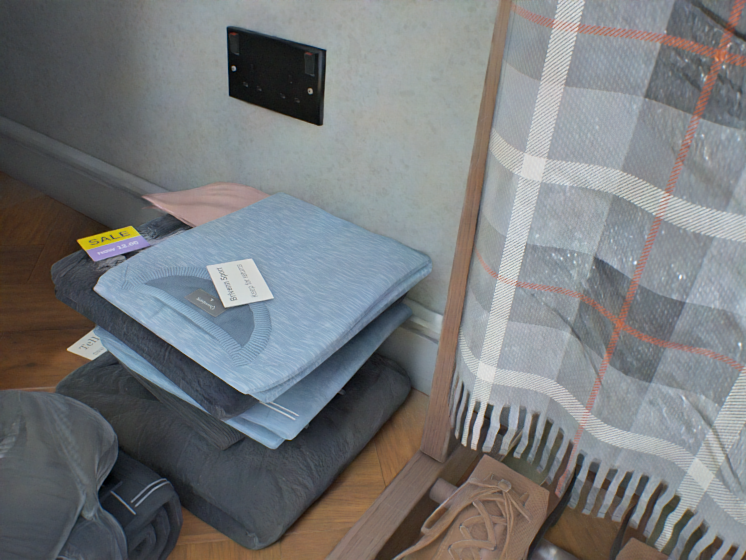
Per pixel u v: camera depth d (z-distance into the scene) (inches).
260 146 32.79
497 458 22.53
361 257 26.10
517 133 12.12
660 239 11.37
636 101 11.04
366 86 27.55
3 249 40.53
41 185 46.98
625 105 11.13
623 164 11.59
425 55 25.34
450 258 28.51
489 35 23.51
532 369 14.52
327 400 23.72
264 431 22.89
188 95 34.50
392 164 28.36
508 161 12.52
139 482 22.13
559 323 13.70
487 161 13.54
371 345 26.32
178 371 21.95
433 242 28.71
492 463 20.84
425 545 20.11
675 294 11.57
